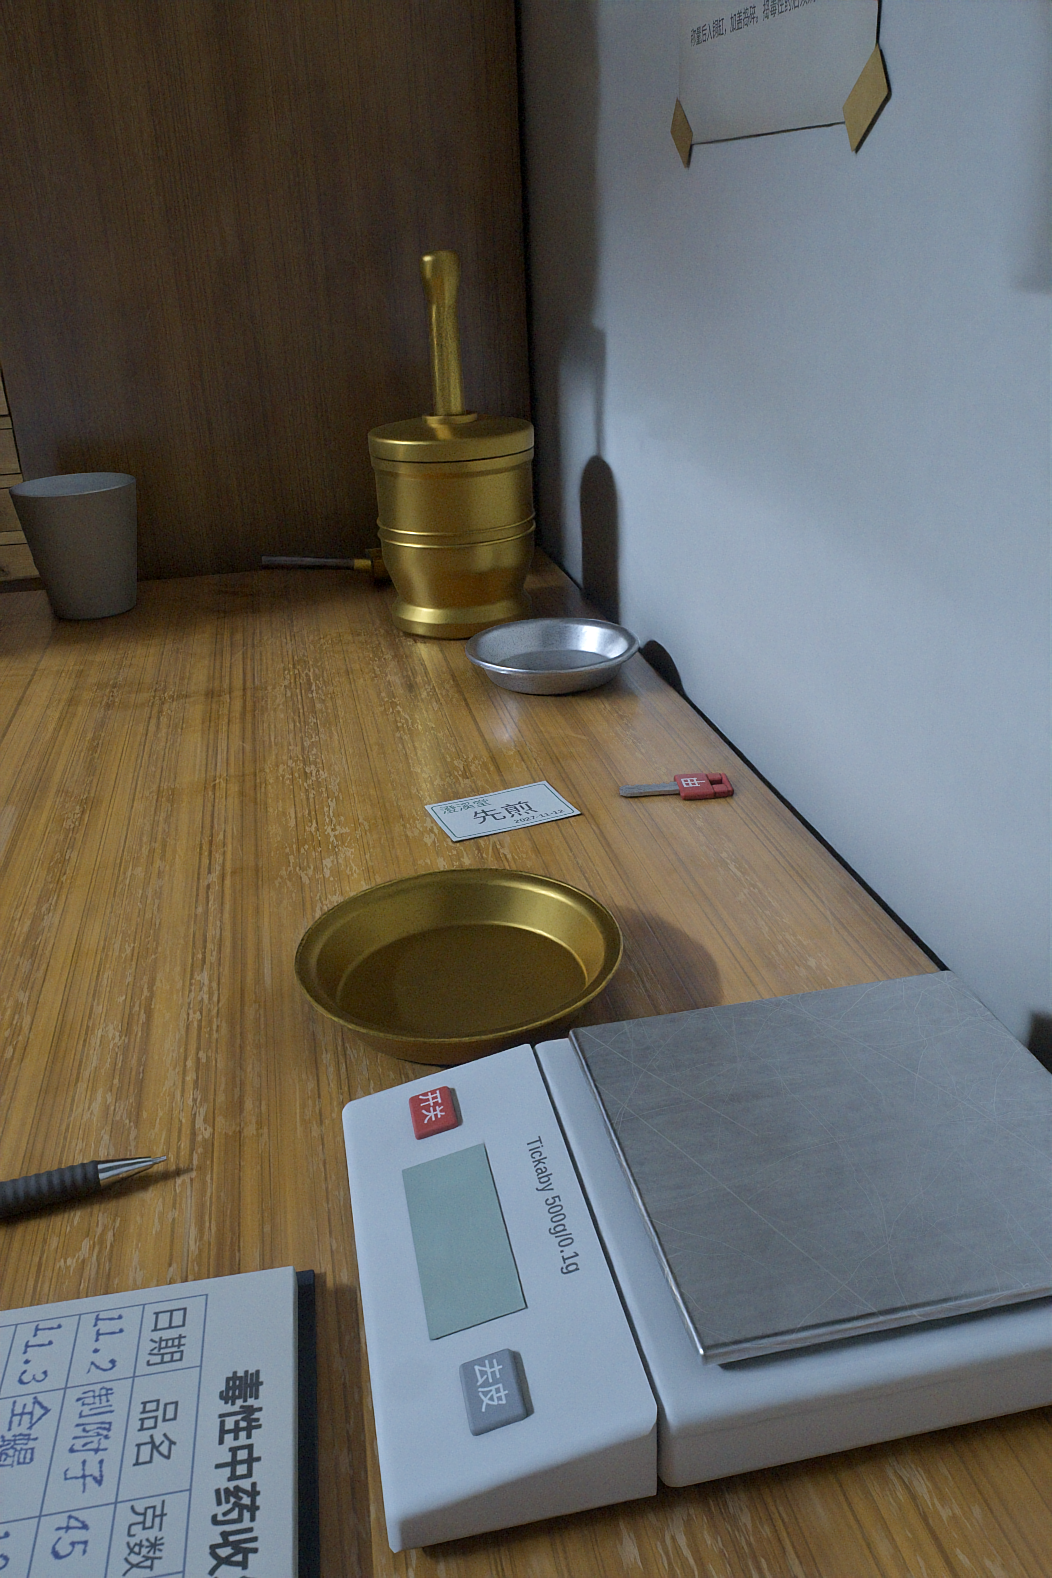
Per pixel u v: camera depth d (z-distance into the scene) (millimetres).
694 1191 293
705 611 659
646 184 671
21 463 949
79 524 846
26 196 882
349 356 966
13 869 535
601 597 876
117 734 677
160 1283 319
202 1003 435
